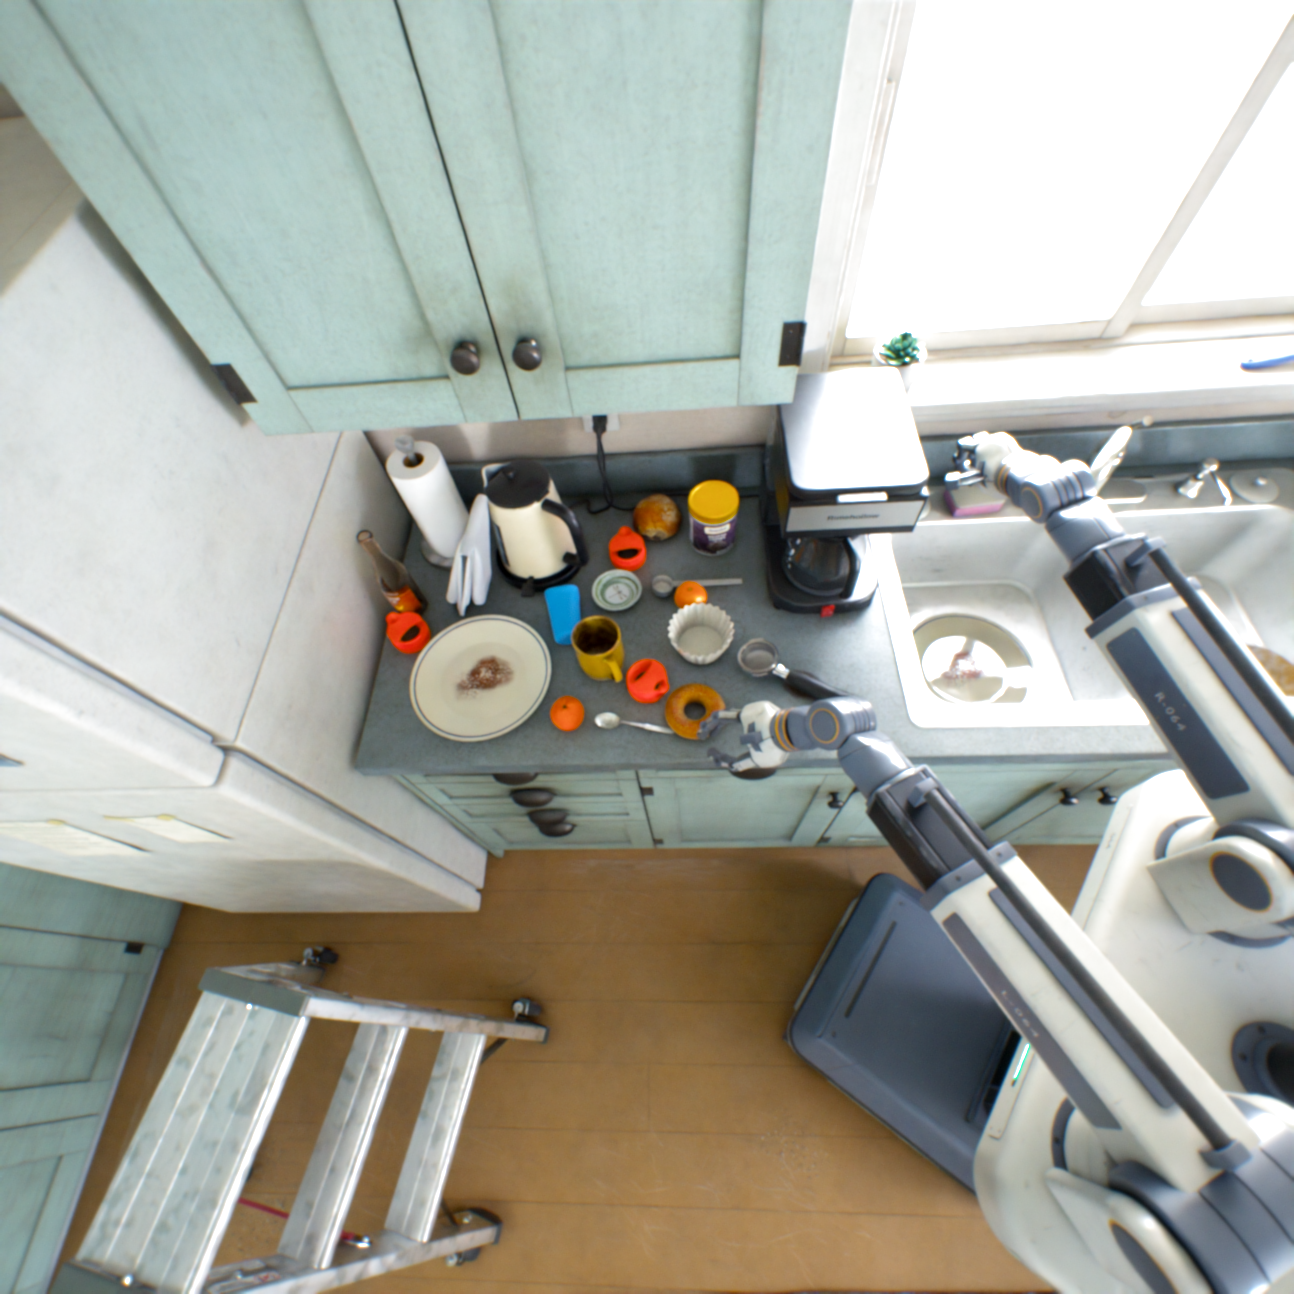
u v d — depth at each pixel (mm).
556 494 1174
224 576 851
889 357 1108
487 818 1537
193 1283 916
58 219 650
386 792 1283
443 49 525
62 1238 1553
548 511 1128
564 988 1737
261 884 1447
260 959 1841
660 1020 1680
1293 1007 687
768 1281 1412
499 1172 1549
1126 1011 567
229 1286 971
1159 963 717
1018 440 1258
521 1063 1658
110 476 685
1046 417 1235
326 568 1096
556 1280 1442
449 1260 1370
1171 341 1161
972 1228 1426
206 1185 972
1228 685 672
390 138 578
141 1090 1701
